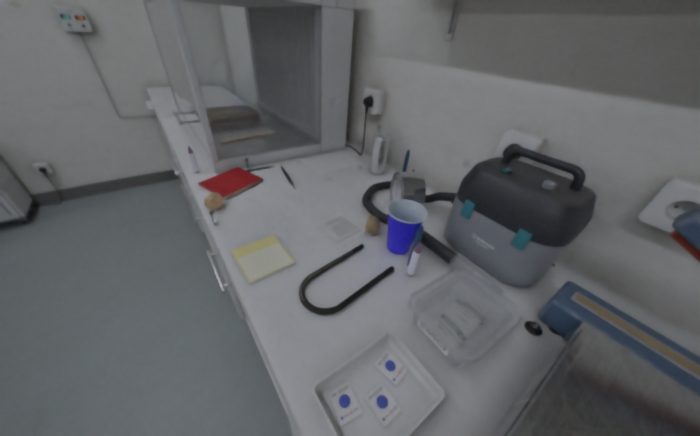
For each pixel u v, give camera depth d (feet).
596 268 1.965
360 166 3.275
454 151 2.628
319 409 1.181
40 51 5.634
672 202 1.468
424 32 2.497
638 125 1.573
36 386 3.630
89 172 7.183
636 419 1.029
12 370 3.767
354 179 3.041
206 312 4.725
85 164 7.046
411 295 1.737
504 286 1.859
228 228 2.165
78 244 5.863
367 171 3.241
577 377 1.145
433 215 2.540
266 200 2.549
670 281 1.667
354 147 3.881
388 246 2.059
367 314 1.596
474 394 1.276
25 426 3.278
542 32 1.799
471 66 2.245
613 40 1.550
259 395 3.729
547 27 1.770
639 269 1.770
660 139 1.521
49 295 4.782
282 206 2.484
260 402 3.661
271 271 1.794
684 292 1.632
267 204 2.493
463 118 2.446
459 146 2.567
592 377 1.150
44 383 3.665
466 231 1.946
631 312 1.750
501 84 2.102
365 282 1.799
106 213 6.827
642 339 1.324
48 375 3.748
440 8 2.306
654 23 1.413
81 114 6.502
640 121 1.562
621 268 1.846
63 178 6.934
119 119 6.969
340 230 2.241
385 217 2.321
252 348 4.260
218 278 2.139
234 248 1.979
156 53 6.716
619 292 1.891
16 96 5.763
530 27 1.843
